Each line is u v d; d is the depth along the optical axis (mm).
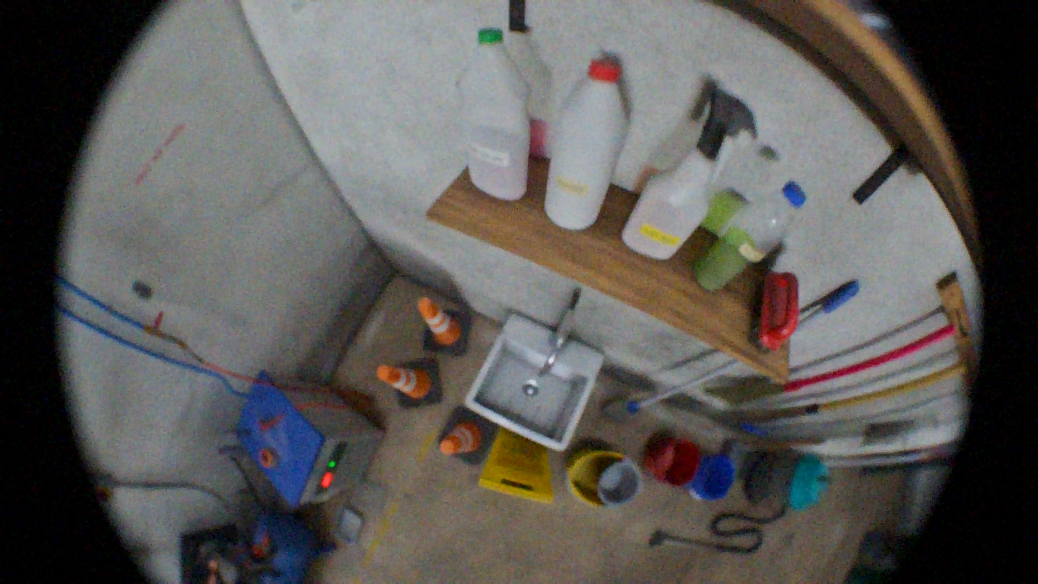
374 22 283
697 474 1073
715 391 874
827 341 400
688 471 1085
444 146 548
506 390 1430
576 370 1195
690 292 360
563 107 248
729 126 158
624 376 1426
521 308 1236
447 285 1464
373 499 1156
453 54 329
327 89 473
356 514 1095
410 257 1352
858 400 367
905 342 189
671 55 212
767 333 297
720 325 340
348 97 487
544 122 399
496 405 1396
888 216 134
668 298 356
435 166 626
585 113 231
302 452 728
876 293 221
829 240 254
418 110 472
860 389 397
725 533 1010
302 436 754
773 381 685
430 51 332
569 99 239
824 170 190
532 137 438
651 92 272
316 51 356
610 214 414
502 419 1104
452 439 961
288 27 279
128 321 216
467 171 449
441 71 367
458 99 416
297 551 660
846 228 214
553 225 400
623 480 1106
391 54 350
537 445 1229
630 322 868
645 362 1107
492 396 1415
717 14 134
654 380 1259
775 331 280
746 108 146
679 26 173
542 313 1171
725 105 164
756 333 334
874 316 248
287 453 716
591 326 1049
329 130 641
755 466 1134
